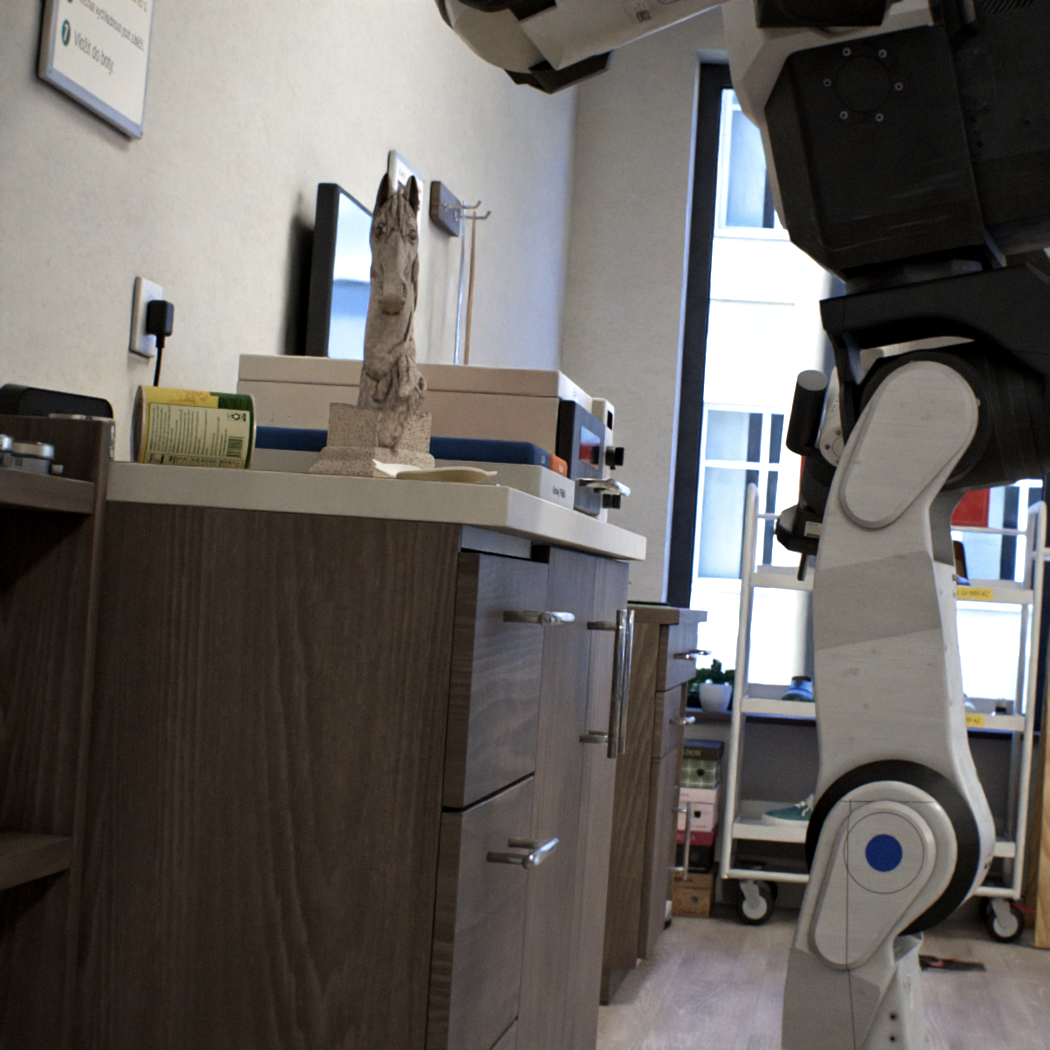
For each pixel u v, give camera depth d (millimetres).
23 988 1835
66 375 2428
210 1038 1871
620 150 6500
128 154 2581
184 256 2826
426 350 4456
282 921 1866
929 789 1860
